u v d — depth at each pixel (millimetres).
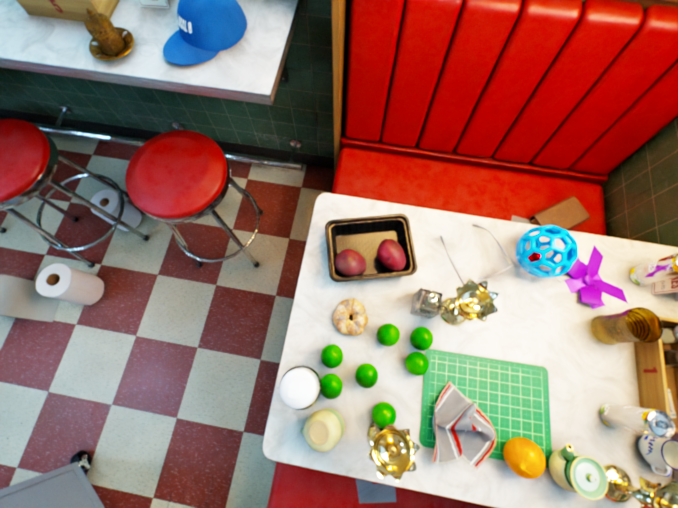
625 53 907
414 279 911
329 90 1364
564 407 808
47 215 1821
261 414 1502
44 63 955
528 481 761
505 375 829
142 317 1643
